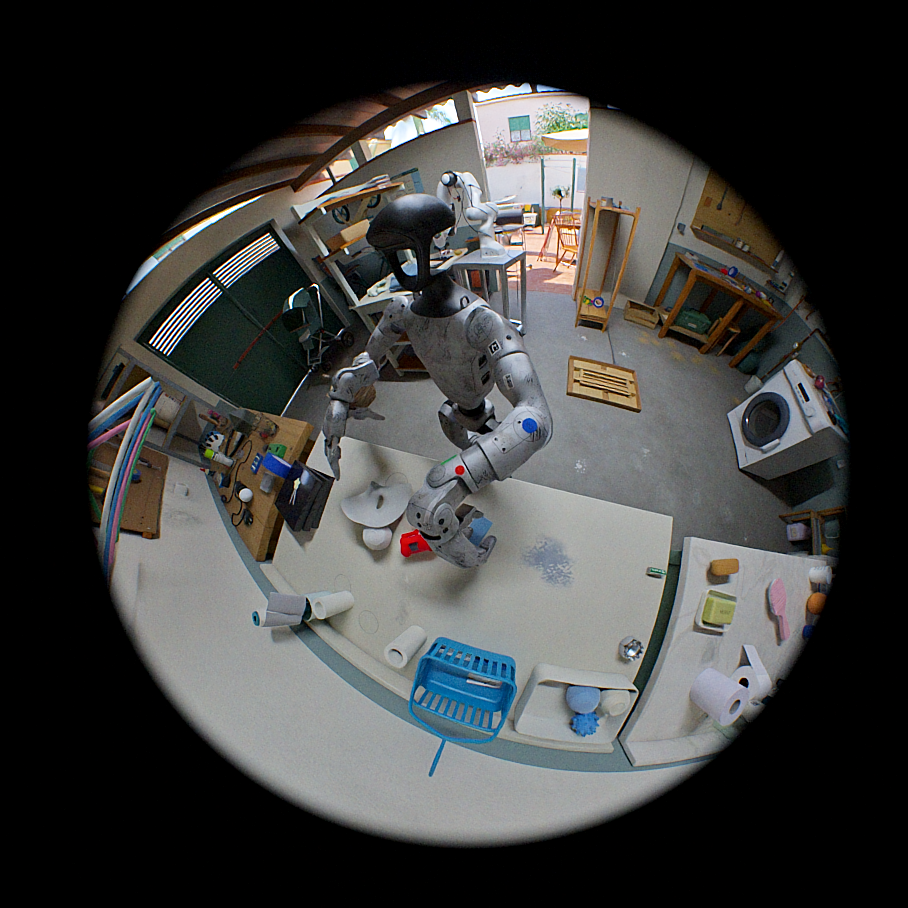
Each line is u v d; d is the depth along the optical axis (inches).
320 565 18.37
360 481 21.09
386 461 21.26
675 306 43.65
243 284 43.70
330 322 101.74
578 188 77.53
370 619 15.36
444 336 12.54
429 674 12.50
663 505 39.81
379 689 10.62
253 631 9.10
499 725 6.70
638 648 9.43
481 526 16.77
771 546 22.28
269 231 38.39
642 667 10.53
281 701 5.24
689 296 45.04
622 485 44.56
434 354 14.48
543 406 10.19
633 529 13.88
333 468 14.04
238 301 45.47
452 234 39.05
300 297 60.37
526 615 13.45
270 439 26.51
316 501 19.45
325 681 8.97
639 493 42.68
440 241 40.30
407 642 11.74
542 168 70.08
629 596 11.97
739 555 8.71
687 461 41.40
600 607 12.31
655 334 59.84
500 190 130.53
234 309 45.84
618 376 53.13
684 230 24.34
